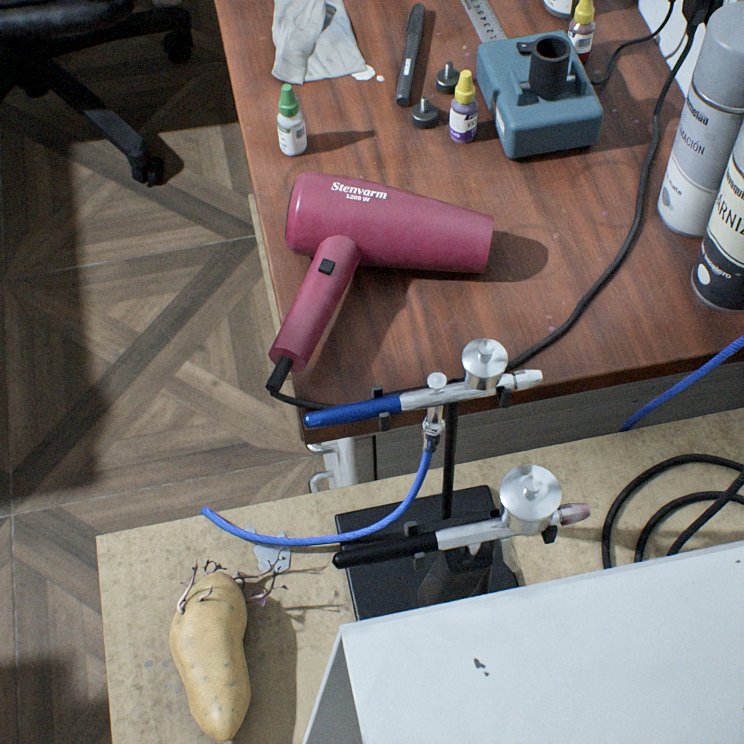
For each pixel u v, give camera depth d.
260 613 0.811
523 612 0.461
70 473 1.794
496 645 0.453
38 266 2.032
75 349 1.928
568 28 1.156
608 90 1.104
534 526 0.585
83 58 2.340
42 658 1.625
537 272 0.980
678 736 0.431
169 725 0.768
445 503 0.806
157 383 1.886
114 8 1.781
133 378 1.892
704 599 0.462
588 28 1.092
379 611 0.802
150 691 0.781
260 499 1.760
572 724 0.435
